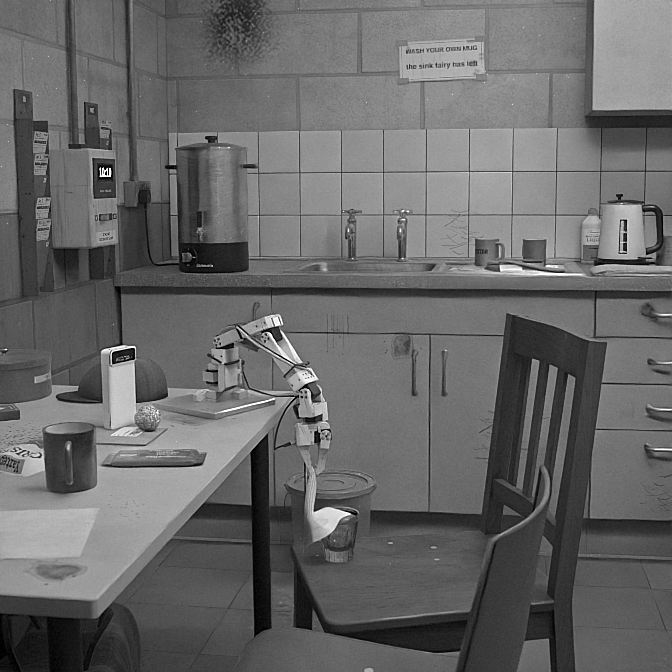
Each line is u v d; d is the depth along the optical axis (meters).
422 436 3.363
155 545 1.383
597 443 3.284
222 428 1.995
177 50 3.893
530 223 3.783
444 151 3.792
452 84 3.764
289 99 3.858
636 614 2.942
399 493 3.400
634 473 3.280
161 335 3.444
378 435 3.384
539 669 2.616
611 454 3.282
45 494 1.574
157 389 2.256
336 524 2.047
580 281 3.184
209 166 3.327
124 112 3.480
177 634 2.836
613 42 3.376
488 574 1.180
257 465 2.292
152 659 2.685
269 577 2.339
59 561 1.293
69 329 3.063
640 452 3.268
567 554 1.877
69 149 2.866
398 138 3.809
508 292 3.260
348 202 3.868
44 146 2.766
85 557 1.307
